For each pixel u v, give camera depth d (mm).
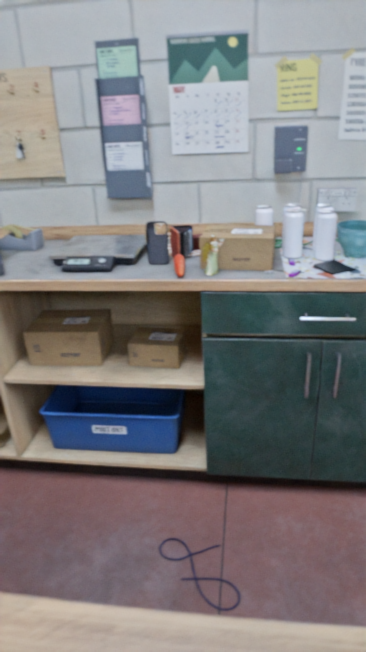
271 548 1582
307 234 1884
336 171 1782
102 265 1573
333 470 1715
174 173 1865
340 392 1569
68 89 1778
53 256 1642
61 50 1720
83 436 1896
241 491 1831
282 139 1736
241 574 1496
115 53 1696
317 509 1727
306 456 1703
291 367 1552
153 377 1725
